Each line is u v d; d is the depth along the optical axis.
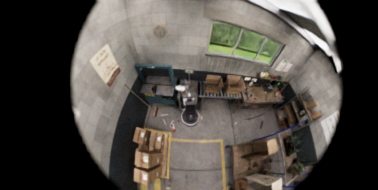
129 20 1.069
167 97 2.028
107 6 0.462
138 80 1.886
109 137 0.767
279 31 1.347
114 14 0.674
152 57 1.847
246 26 1.382
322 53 1.175
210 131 2.370
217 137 2.277
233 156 1.620
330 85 0.957
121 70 1.227
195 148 1.997
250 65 2.149
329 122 0.794
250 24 1.342
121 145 1.008
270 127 2.604
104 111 0.784
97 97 0.666
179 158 1.746
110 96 0.956
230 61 2.056
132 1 0.810
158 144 1.593
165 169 1.452
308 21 0.545
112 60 0.945
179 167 1.585
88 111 0.467
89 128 0.418
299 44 1.469
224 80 2.589
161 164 1.445
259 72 2.348
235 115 2.807
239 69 2.260
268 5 0.938
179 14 1.207
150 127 2.102
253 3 1.023
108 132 0.778
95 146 0.414
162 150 1.687
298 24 1.028
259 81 2.673
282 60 1.946
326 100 1.064
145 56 1.798
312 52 1.542
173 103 2.349
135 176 0.656
